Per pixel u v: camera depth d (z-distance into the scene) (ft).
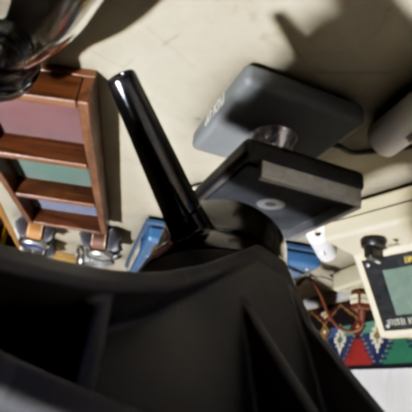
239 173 0.776
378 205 1.248
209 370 0.236
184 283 0.232
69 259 2.400
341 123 0.867
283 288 0.372
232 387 0.239
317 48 0.759
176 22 0.733
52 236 1.783
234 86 0.826
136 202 1.561
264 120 0.887
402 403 1.886
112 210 1.663
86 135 0.961
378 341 2.186
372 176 1.204
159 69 0.859
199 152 1.172
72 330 0.165
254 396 0.244
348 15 0.675
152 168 0.410
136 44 0.793
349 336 2.458
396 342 2.044
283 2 0.667
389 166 1.139
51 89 0.839
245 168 0.755
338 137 0.918
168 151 0.410
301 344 0.327
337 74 0.819
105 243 1.788
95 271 0.168
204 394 0.220
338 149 1.086
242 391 0.242
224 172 0.809
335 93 0.876
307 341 0.331
